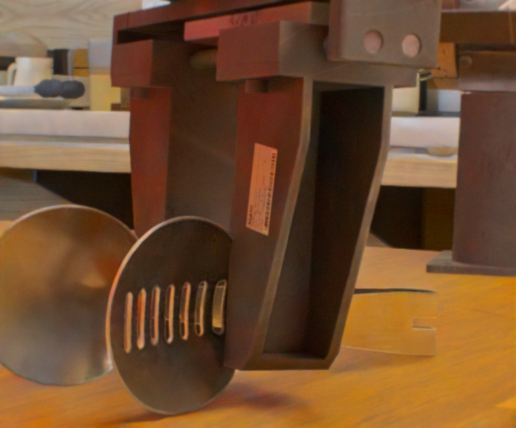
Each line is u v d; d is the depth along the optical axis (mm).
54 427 318
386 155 327
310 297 354
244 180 342
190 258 339
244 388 372
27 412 334
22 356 361
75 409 339
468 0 691
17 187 2254
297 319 354
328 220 347
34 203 2237
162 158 391
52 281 369
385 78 325
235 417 334
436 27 309
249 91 327
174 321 339
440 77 706
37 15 3013
